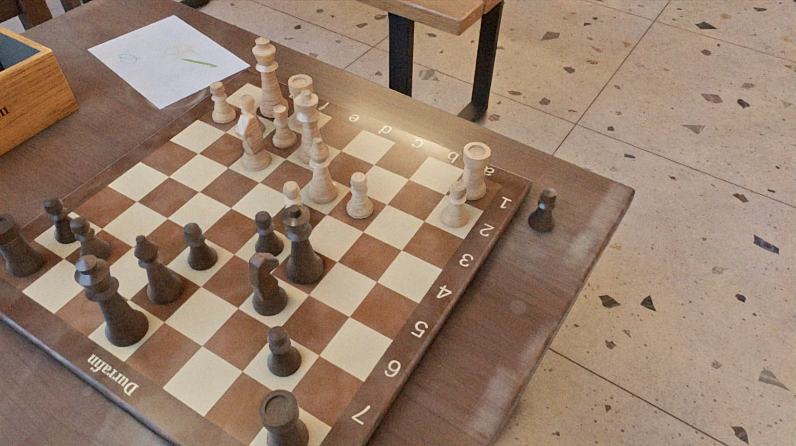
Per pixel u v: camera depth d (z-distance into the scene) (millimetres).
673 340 987
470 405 423
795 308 1033
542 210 527
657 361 960
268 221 471
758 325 1009
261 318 453
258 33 1655
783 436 877
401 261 493
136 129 635
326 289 473
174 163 574
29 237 508
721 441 871
